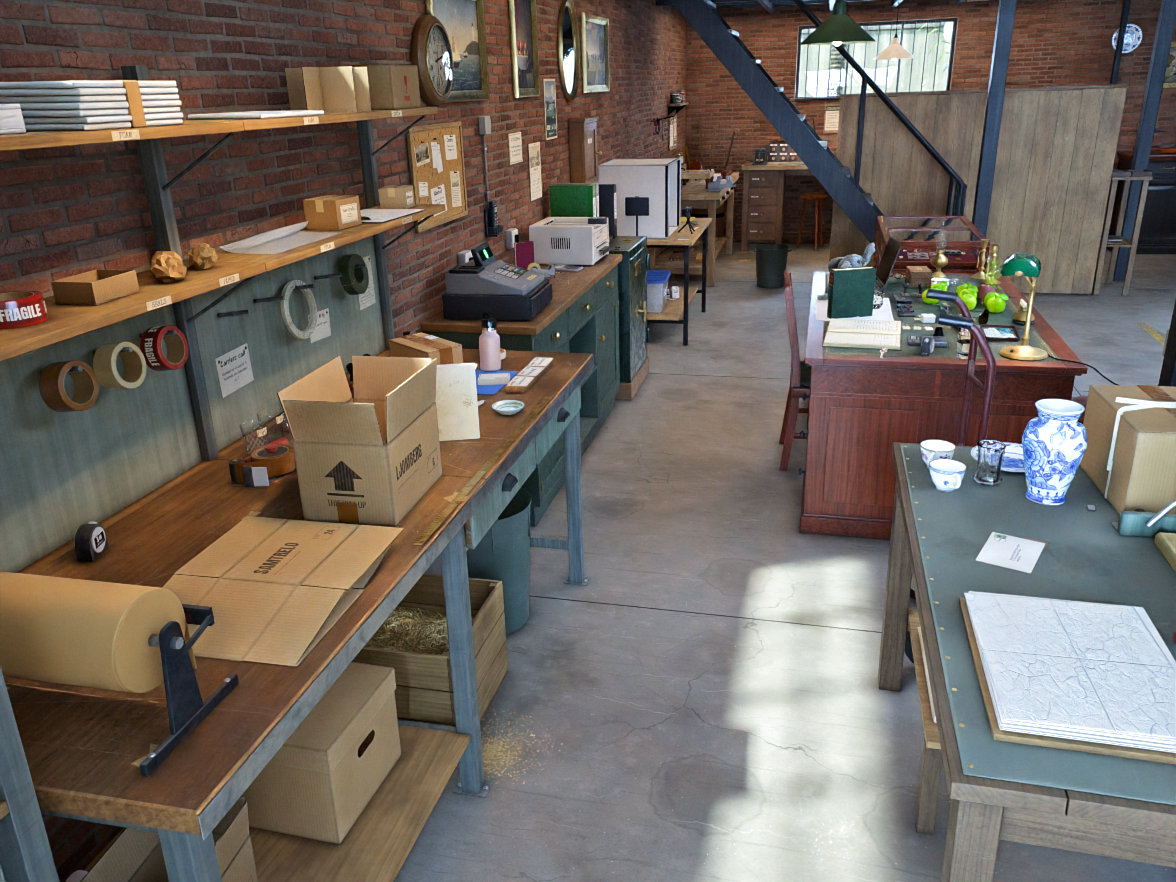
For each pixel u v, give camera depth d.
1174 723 1.484
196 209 2.458
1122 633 1.719
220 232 2.564
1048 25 9.596
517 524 3.159
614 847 2.366
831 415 3.759
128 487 2.211
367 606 1.748
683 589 3.548
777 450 4.847
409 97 3.012
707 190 8.458
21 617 1.349
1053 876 2.255
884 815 2.446
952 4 9.730
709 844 2.368
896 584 2.804
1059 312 7.410
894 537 2.754
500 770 2.640
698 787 2.557
